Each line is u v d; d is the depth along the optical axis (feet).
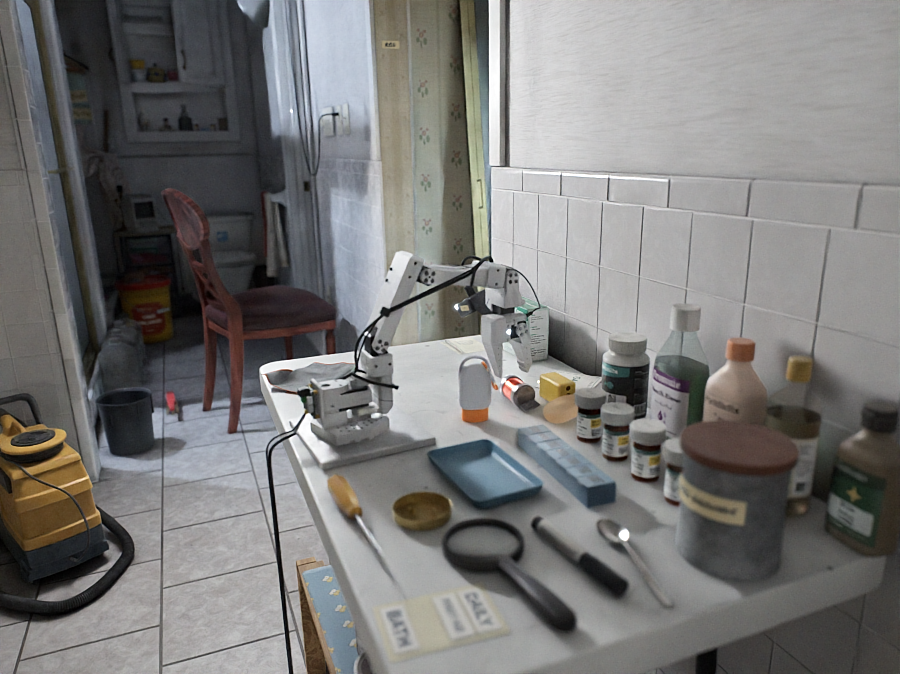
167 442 9.067
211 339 9.901
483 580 2.132
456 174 8.635
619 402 2.943
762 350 2.829
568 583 2.109
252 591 5.975
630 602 2.016
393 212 7.843
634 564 2.197
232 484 7.892
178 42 15.903
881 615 2.468
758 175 2.776
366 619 1.971
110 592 6.003
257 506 7.395
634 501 2.581
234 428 9.307
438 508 2.548
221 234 16.814
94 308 11.632
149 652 5.275
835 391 2.529
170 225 16.604
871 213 2.314
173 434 9.318
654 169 3.366
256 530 6.931
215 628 5.523
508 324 3.356
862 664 2.570
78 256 11.171
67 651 5.305
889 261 2.278
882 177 2.295
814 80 2.487
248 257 15.576
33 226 7.124
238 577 6.174
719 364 3.072
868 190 2.316
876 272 2.325
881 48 2.244
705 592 2.054
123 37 15.784
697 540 2.147
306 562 4.142
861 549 2.208
